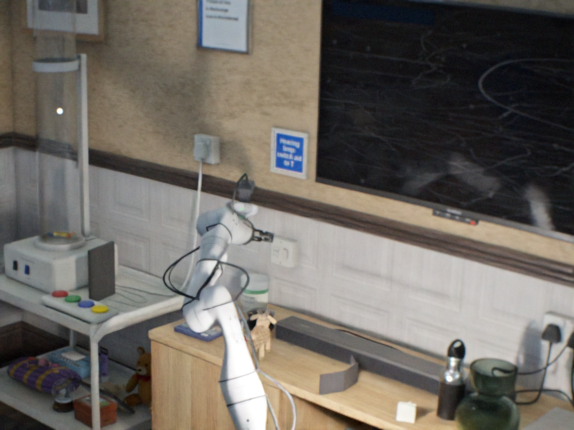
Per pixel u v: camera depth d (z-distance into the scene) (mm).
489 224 2947
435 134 2858
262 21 3352
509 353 3000
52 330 4587
